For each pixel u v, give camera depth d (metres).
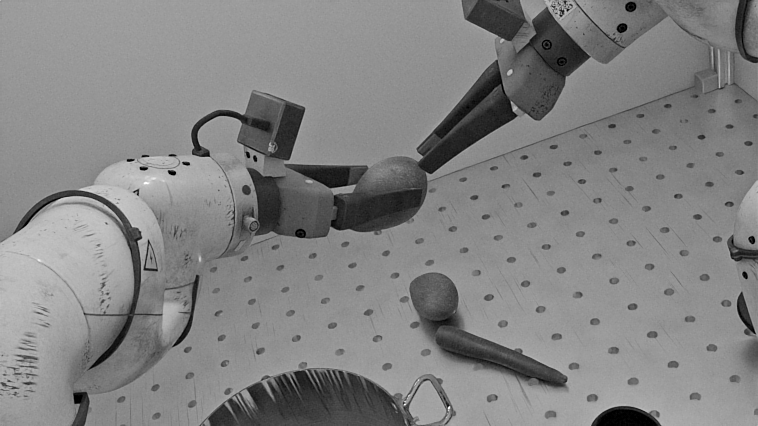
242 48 1.056
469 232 1.131
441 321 1.014
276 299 1.126
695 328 0.896
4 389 0.318
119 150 1.096
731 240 0.436
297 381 0.845
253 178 0.599
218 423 0.827
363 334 1.031
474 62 1.147
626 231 1.049
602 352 0.908
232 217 0.564
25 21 0.963
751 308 0.425
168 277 0.543
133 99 1.059
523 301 1.003
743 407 0.798
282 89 1.103
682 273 0.966
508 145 1.243
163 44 1.026
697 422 0.801
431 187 1.233
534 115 0.617
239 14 1.028
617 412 0.736
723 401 0.811
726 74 1.233
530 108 0.613
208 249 0.564
